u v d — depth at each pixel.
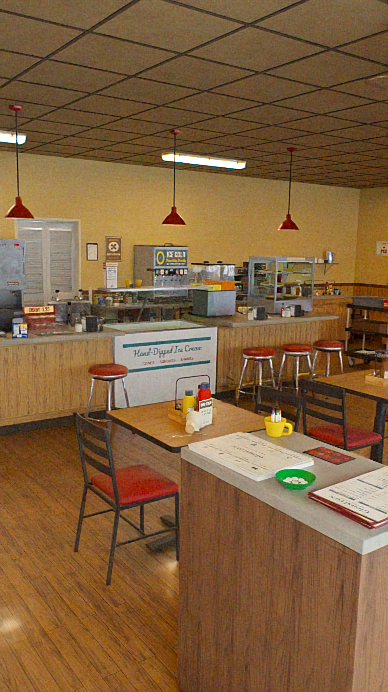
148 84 4.225
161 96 4.561
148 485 3.224
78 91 4.443
